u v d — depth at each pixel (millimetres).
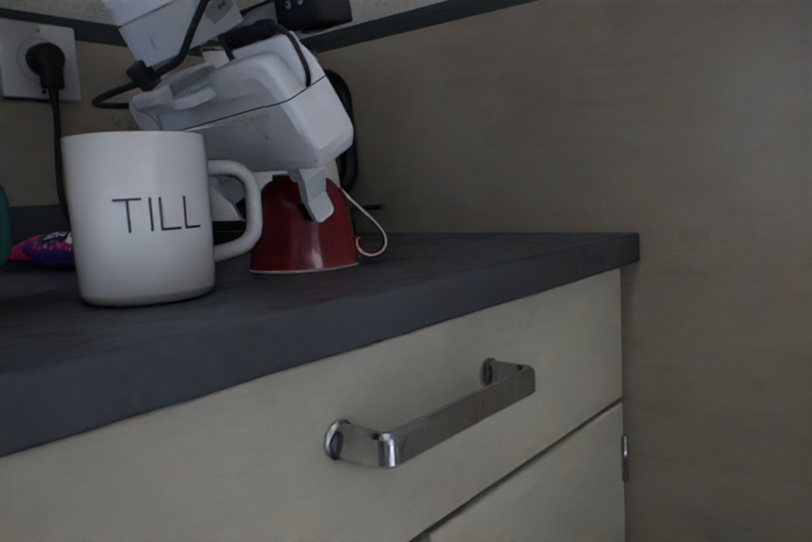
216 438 334
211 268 408
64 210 762
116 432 294
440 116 841
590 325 659
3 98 751
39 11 777
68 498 279
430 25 834
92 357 265
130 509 300
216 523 335
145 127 529
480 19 789
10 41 745
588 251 604
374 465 375
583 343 649
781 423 639
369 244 726
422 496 462
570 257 578
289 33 396
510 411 548
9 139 757
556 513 616
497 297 490
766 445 650
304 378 377
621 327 726
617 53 694
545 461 597
